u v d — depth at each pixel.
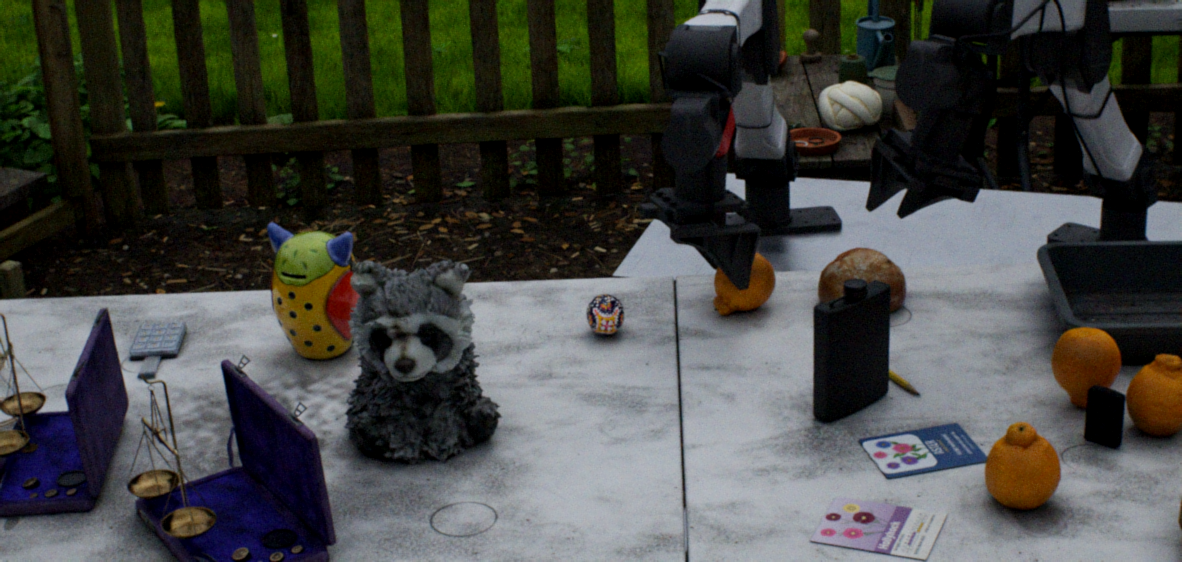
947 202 2.512
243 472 1.707
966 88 1.863
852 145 3.427
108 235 4.464
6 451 1.731
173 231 4.468
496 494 1.676
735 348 1.944
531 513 1.640
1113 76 5.135
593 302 1.981
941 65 1.814
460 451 1.752
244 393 1.657
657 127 4.387
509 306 2.079
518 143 4.949
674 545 1.576
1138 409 1.689
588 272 4.077
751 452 1.726
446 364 1.689
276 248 1.955
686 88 1.929
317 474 1.539
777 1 4.303
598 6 4.307
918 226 2.433
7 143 4.725
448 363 1.692
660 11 4.312
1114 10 3.192
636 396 1.850
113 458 1.775
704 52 1.895
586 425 1.796
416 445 1.732
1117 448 1.688
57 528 1.649
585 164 4.728
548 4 4.304
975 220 2.444
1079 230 2.365
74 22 6.412
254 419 1.654
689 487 1.670
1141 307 1.975
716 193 1.950
